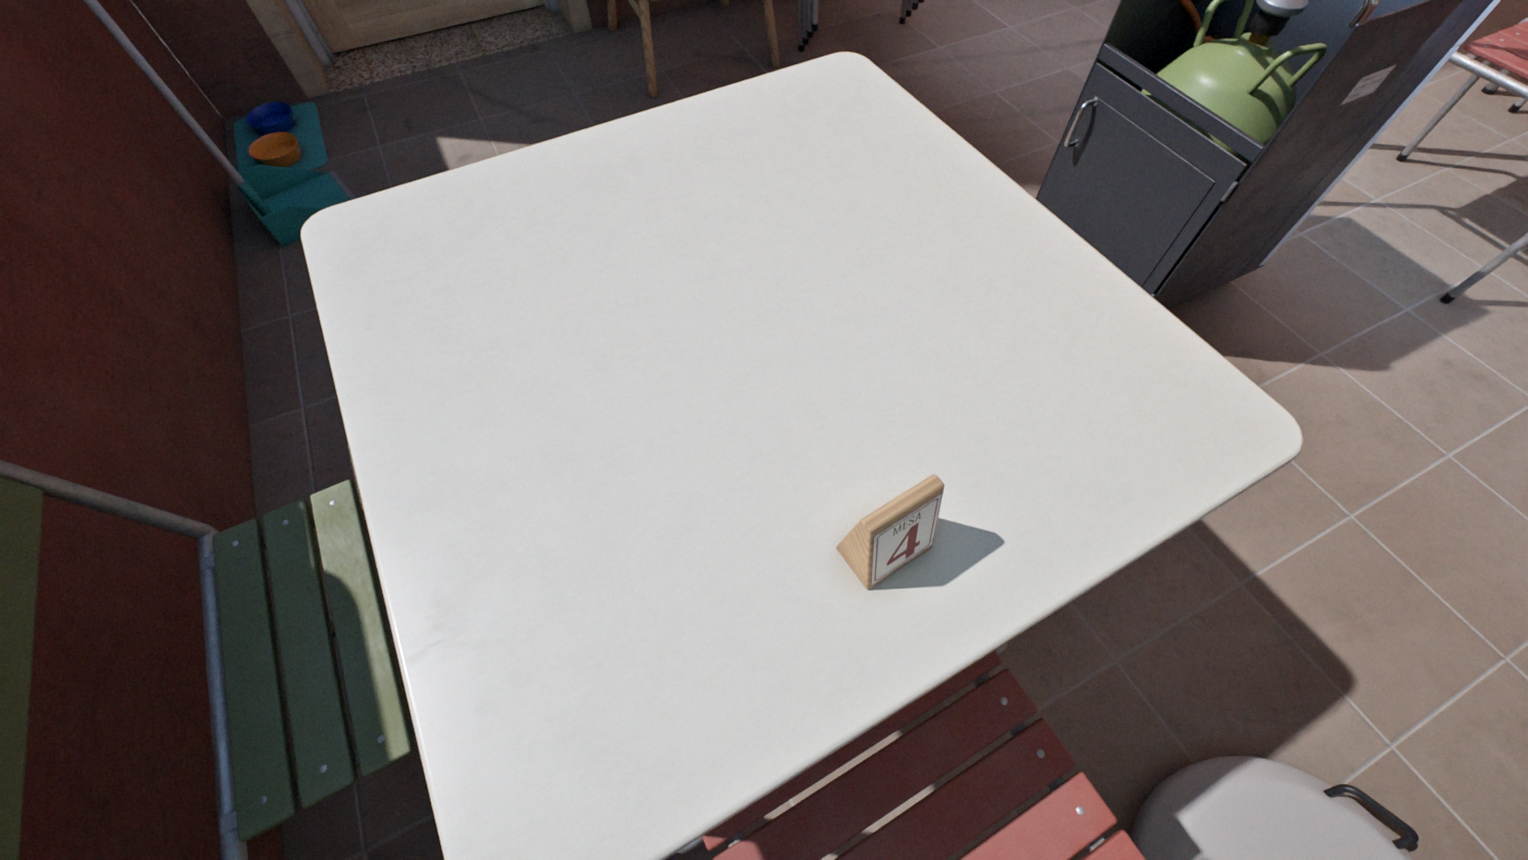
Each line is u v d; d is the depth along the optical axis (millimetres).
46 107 1247
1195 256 1366
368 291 686
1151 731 1126
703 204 761
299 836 1047
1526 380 1534
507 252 718
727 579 514
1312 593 1258
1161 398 608
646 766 442
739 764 443
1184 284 1468
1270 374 1547
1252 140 1147
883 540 459
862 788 691
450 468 569
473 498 553
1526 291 1691
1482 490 1377
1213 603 1248
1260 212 1343
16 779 545
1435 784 1081
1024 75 2258
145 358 1219
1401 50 1075
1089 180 1480
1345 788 982
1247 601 1250
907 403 605
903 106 868
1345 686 1165
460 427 593
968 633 490
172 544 1083
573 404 606
